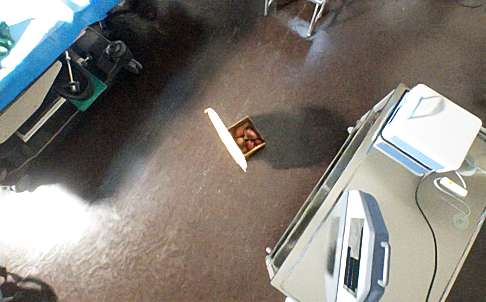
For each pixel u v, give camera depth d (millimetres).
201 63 2181
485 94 2108
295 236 1465
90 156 1985
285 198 1905
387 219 1202
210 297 1742
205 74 2156
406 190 1235
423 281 1135
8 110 1487
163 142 2012
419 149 1179
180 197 1908
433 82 2135
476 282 1758
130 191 1919
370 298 918
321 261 1158
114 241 1831
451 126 1180
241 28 2266
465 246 1171
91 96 1901
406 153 1280
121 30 2265
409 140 1169
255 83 2135
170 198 1906
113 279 1769
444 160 1140
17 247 1821
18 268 1786
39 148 1821
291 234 1449
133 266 1790
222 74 2155
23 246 1822
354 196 1143
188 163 1971
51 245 1824
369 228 955
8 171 1700
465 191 1219
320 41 2232
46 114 1852
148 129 2038
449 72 2158
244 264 1794
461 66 2172
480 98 2099
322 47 2218
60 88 1865
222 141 2013
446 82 2135
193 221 1866
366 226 968
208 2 2335
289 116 2063
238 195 1911
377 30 2260
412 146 1188
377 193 1232
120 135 2027
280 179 1940
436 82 2135
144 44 2229
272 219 1869
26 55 1388
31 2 1474
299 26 2270
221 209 1887
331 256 1163
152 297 1742
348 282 1023
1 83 1354
